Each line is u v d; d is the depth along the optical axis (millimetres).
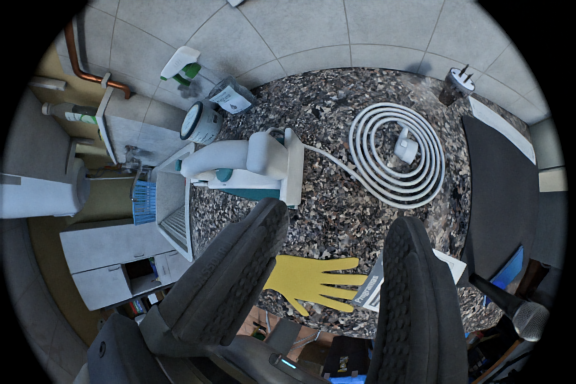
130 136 211
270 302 264
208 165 113
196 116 222
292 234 228
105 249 514
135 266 1037
